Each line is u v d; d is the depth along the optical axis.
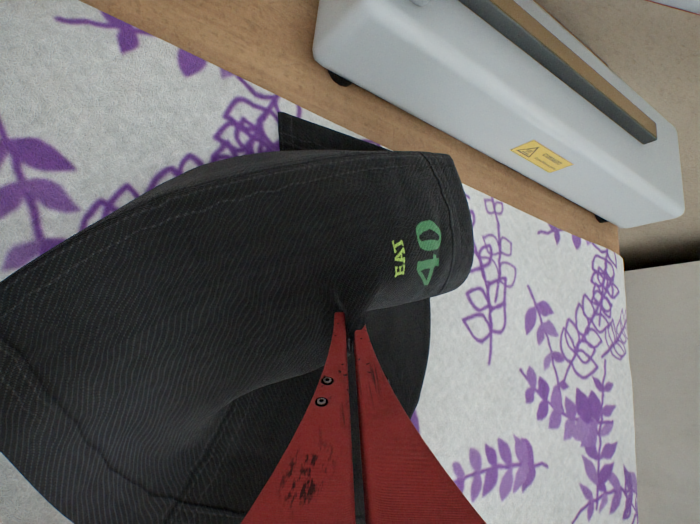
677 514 0.778
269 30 0.234
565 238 0.361
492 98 0.248
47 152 0.166
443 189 0.208
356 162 0.185
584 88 0.284
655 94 0.510
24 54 0.167
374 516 0.095
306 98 0.241
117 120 0.182
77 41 0.178
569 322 0.345
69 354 0.140
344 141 0.242
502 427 0.284
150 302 0.149
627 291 0.932
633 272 0.930
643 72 0.479
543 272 0.336
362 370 0.140
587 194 0.346
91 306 0.141
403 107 0.264
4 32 0.164
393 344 0.235
